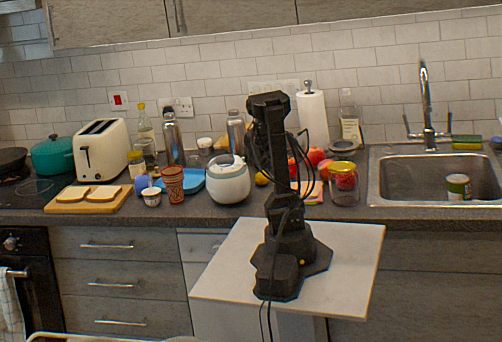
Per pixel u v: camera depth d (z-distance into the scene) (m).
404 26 2.286
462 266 1.806
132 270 2.196
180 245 2.092
